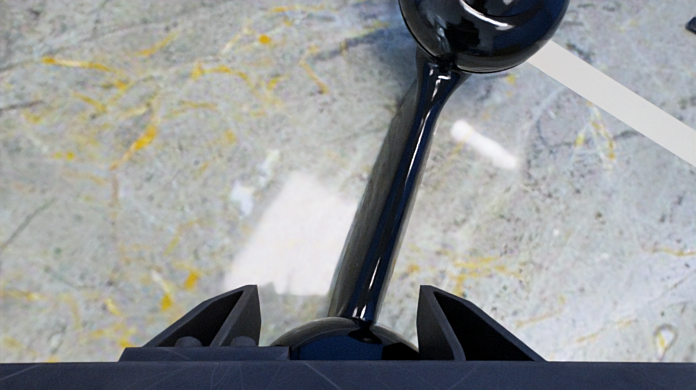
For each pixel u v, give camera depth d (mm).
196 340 69
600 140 235
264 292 203
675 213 234
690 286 229
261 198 208
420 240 215
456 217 219
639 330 222
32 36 206
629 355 220
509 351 108
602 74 240
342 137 218
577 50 241
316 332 127
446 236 217
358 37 226
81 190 199
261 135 213
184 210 203
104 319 193
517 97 233
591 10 246
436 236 216
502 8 157
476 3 157
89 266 195
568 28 242
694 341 225
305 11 225
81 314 192
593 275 224
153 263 198
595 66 241
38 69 204
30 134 200
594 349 218
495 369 60
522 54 169
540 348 215
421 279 212
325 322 131
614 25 246
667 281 228
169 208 203
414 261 213
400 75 226
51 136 201
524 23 161
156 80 210
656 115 241
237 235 205
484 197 222
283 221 208
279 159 212
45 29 207
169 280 198
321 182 213
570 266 223
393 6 231
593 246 226
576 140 233
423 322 124
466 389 58
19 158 198
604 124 237
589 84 239
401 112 209
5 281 190
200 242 202
